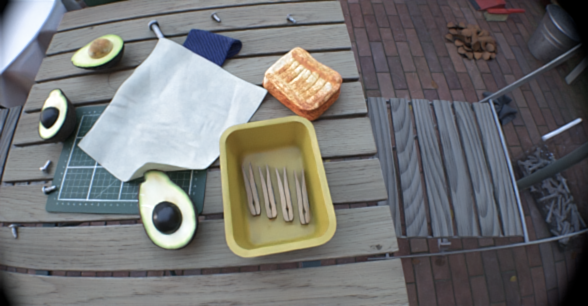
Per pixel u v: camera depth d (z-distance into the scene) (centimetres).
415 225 54.8
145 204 32.5
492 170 59.3
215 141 39.4
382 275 32.0
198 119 40.3
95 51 42.1
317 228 33.7
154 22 48.7
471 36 136.9
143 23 50.7
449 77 130.8
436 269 95.2
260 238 33.7
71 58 43.3
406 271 95.4
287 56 41.8
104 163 38.1
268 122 34.0
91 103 44.0
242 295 31.4
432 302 90.7
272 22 49.7
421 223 55.0
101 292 31.5
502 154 60.9
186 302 31.1
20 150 40.0
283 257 33.1
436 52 137.8
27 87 127.2
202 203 35.7
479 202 56.4
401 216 103.7
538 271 92.4
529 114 121.6
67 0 141.7
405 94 126.8
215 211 35.6
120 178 36.6
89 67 42.6
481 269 94.5
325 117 41.7
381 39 142.2
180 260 33.1
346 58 45.8
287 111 41.7
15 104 122.2
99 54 42.5
